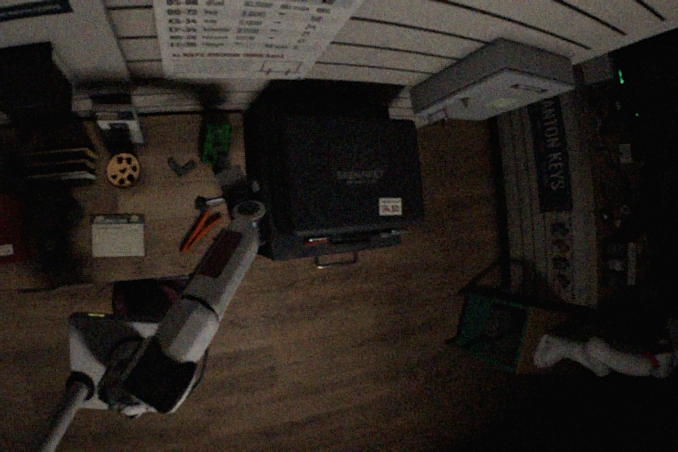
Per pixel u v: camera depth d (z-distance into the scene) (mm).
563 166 1985
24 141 731
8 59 426
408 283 2264
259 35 612
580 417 3006
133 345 875
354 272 2131
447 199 2392
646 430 1997
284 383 1954
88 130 887
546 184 2118
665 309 3800
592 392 2895
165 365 466
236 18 542
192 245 980
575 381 2953
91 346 869
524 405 2674
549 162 2079
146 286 1620
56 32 435
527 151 2243
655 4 479
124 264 920
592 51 727
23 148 812
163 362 467
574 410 2940
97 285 1612
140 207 942
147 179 951
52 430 576
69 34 452
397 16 597
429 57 789
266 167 941
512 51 693
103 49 528
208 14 516
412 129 917
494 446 2371
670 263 3853
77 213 836
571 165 1939
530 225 2276
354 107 1037
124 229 920
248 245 653
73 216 821
